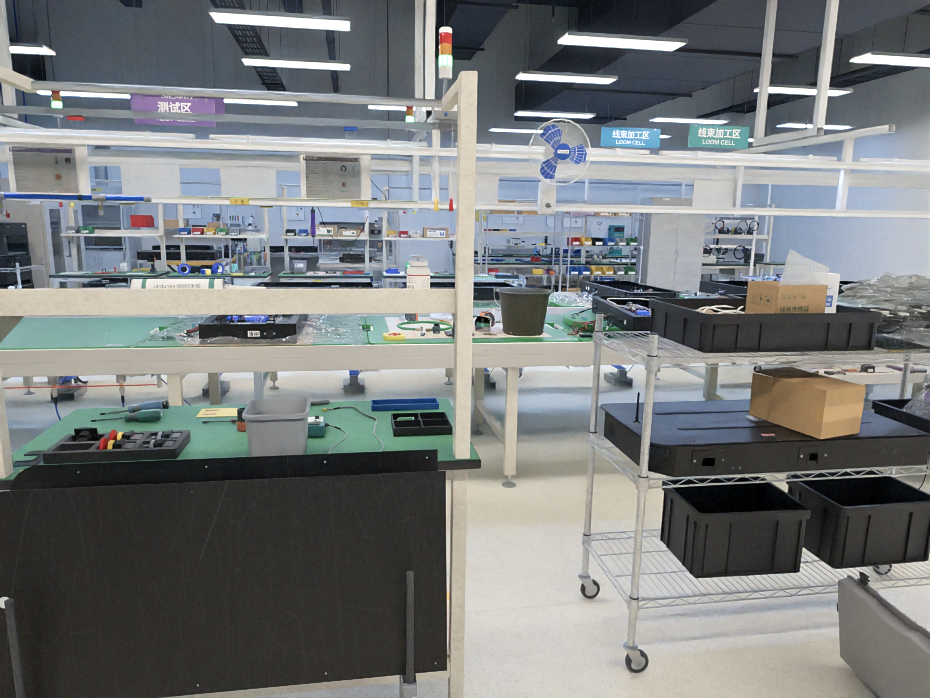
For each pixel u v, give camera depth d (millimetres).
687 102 13202
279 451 1653
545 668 2114
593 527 3094
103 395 5197
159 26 11438
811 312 2044
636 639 2269
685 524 2231
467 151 1560
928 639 1720
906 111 10131
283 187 7143
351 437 1864
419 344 3291
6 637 1320
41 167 3252
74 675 1344
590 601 2491
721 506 2446
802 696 2008
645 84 9170
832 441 2043
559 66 9951
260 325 3164
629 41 6389
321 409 2130
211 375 4059
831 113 11705
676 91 9621
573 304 4930
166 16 11426
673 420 2196
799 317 1983
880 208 10655
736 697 1999
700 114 13292
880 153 10639
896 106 10314
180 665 1377
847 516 2209
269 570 1397
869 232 10889
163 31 11463
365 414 2071
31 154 3234
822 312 2052
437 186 3592
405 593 1447
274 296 1585
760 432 2085
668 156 3744
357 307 1622
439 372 6168
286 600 1406
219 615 1385
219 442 1804
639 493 1980
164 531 1358
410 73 12250
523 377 6027
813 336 2014
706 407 2358
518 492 3478
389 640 1447
